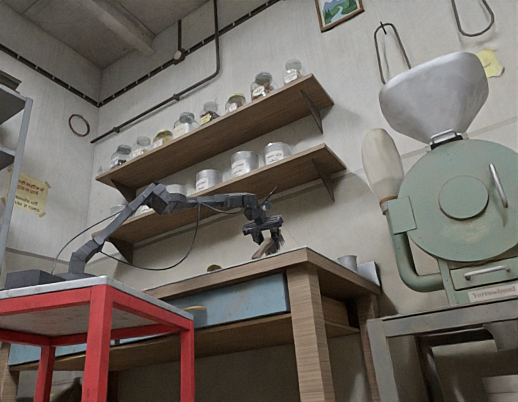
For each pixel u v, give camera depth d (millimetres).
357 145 1821
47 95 2761
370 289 1462
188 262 2139
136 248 2390
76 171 2784
